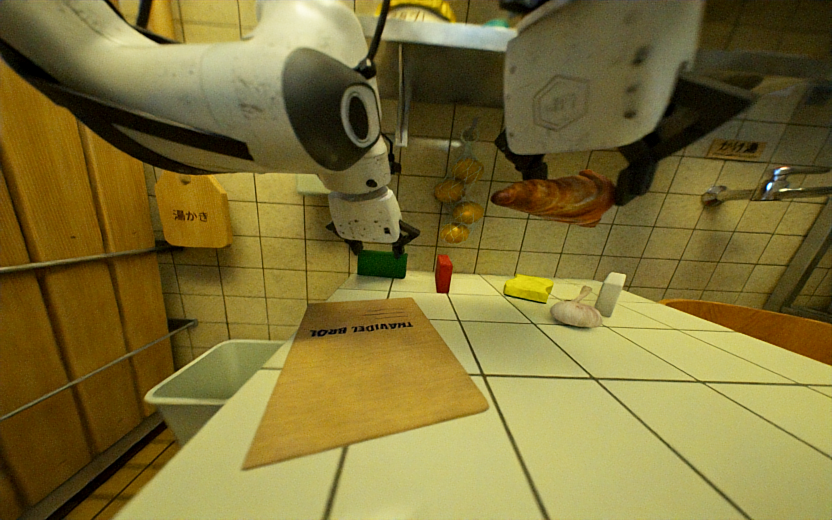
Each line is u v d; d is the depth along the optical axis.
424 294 0.376
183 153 0.151
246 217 0.487
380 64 0.327
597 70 0.128
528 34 0.140
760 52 0.422
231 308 0.548
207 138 0.133
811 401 0.185
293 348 0.207
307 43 0.130
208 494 0.103
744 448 0.141
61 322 0.347
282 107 0.118
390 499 0.105
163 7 0.348
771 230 0.528
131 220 0.411
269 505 0.101
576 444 0.137
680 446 0.139
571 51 0.130
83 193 0.346
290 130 0.126
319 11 0.146
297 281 0.532
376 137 0.189
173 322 0.548
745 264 0.551
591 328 0.290
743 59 0.281
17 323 0.305
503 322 0.293
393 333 0.243
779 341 0.475
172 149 0.148
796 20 0.412
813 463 0.134
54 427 0.357
